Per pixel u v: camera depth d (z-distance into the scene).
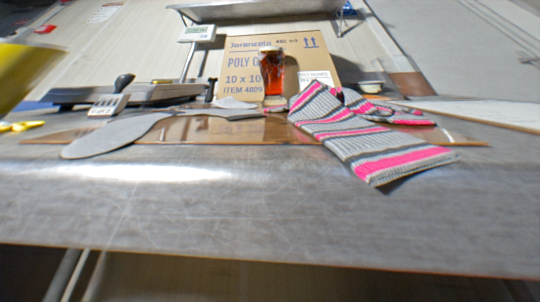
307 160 0.104
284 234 0.080
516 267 0.068
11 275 0.430
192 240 0.082
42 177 0.107
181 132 0.166
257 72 0.473
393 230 0.078
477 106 0.247
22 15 1.611
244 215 0.086
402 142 0.115
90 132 0.176
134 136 0.151
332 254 0.075
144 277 0.405
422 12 1.079
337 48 0.810
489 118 0.177
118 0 1.376
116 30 1.098
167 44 0.956
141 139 0.148
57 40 1.092
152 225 0.087
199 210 0.089
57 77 0.871
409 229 0.077
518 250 0.070
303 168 0.099
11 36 1.112
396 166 0.090
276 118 0.215
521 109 0.217
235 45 0.556
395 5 1.152
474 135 0.138
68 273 0.382
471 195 0.082
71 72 0.887
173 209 0.090
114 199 0.096
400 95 0.469
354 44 0.815
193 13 0.932
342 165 0.099
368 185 0.089
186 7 0.857
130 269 0.416
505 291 0.345
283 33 0.564
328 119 0.180
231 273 0.396
